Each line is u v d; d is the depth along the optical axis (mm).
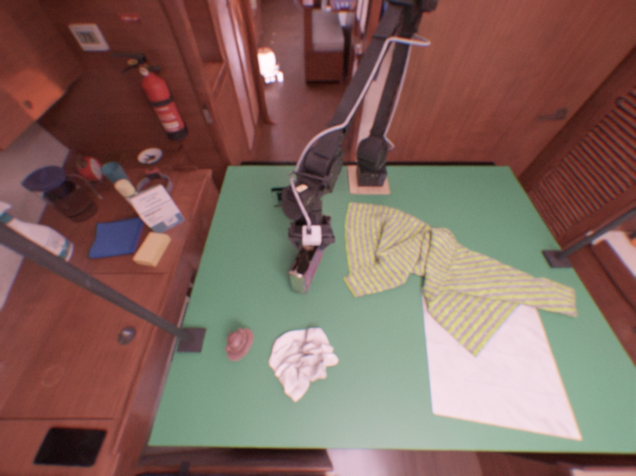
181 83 1022
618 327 945
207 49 1506
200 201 1078
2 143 705
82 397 690
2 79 706
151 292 857
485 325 672
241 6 1931
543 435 548
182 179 1161
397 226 851
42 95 811
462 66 901
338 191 957
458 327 671
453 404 580
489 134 1125
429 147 1181
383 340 659
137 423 688
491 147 1181
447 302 709
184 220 1026
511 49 858
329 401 586
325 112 2865
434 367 622
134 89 1041
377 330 673
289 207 564
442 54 870
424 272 753
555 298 692
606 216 982
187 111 1118
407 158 1233
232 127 1699
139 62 900
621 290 925
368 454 1215
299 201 484
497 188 959
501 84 951
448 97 991
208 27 1419
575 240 1099
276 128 2701
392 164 1044
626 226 1002
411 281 751
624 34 824
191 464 753
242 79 1946
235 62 1776
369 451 1221
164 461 794
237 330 676
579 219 1085
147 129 1191
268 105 2956
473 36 828
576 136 1092
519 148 1186
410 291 733
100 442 629
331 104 2958
